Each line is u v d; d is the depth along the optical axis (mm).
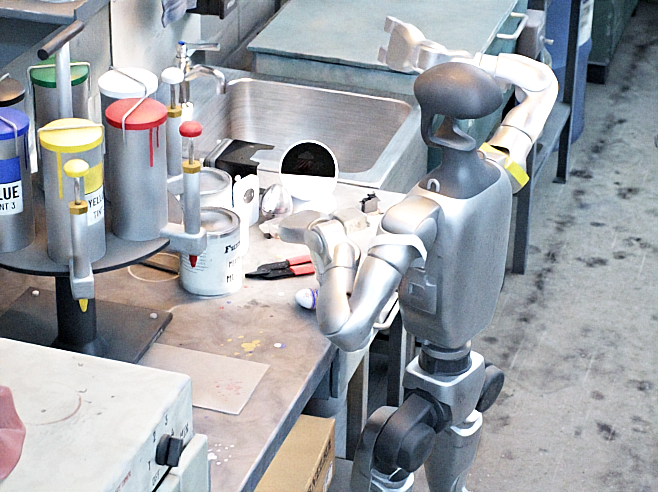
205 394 2715
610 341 4576
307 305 2936
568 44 5226
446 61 3060
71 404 2268
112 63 3459
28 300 2939
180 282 3011
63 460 2157
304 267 3062
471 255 2845
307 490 3367
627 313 4706
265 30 3986
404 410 2986
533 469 4060
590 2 5491
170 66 3761
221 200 3086
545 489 3991
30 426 2221
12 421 2203
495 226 2883
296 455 3444
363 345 2749
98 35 3379
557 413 4270
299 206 3255
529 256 4981
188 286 2988
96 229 2544
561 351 4527
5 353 2375
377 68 3828
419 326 2940
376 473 3025
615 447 4144
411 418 2974
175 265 3086
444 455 3231
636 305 4745
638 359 4499
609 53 5975
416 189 2828
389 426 2970
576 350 4533
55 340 2791
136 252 2591
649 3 6856
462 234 2804
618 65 6272
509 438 4171
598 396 4341
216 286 2975
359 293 2730
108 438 2202
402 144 3575
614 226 5156
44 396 2283
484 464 4074
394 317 3138
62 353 2378
